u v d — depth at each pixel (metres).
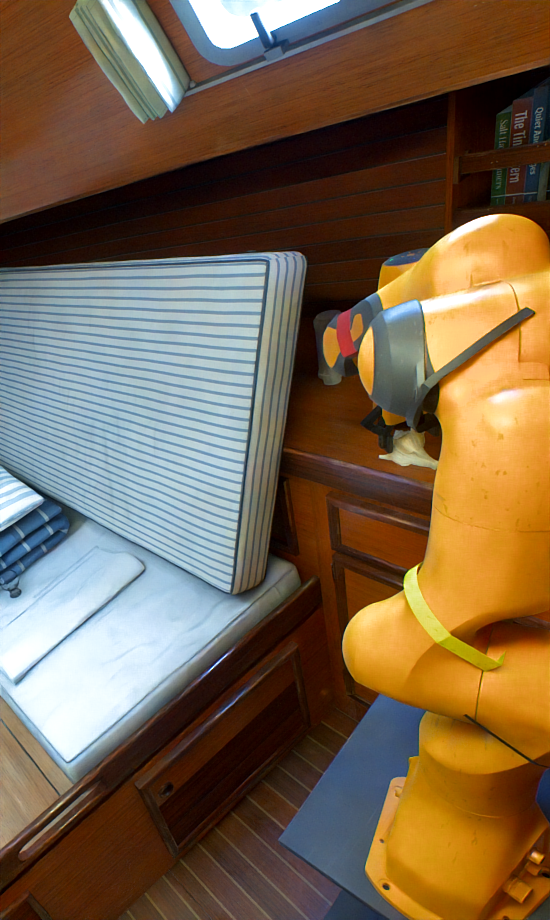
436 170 1.304
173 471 1.320
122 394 1.409
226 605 1.343
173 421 1.278
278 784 1.544
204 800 1.432
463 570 0.517
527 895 0.666
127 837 1.338
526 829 0.665
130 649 1.346
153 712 1.267
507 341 0.486
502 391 0.473
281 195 1.576
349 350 0.810
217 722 1.322
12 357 1.842
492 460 0.468
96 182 1.364
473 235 0.546
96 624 1.449
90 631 1.437
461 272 0.551
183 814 1.404
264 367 1.074
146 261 1.260
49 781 1.298
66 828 1.210
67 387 1.605
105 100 1.147
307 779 1.526
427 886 0.693
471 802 0.651
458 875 0.673
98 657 1.363
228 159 1.636
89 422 1.558
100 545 1.685
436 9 0.777
